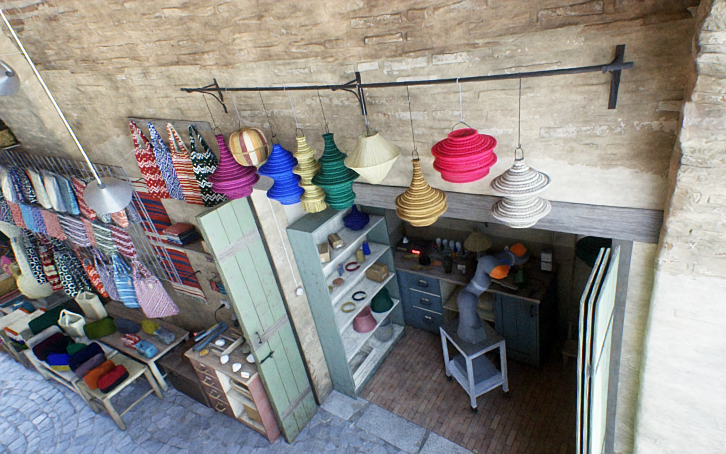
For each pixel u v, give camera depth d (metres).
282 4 2.250
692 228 1.671
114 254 4.359
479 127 1.998
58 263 5.126
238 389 4.100
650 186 1.756
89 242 4.646
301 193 2.551
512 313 4.146
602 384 2.050
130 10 2.926
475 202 2.186
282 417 3.917
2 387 5.585
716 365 1.895
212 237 3.033
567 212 1.958
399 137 2.272
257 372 3.799
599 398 2.011
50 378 5.550
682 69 1.537
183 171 3.470
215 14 2.532
